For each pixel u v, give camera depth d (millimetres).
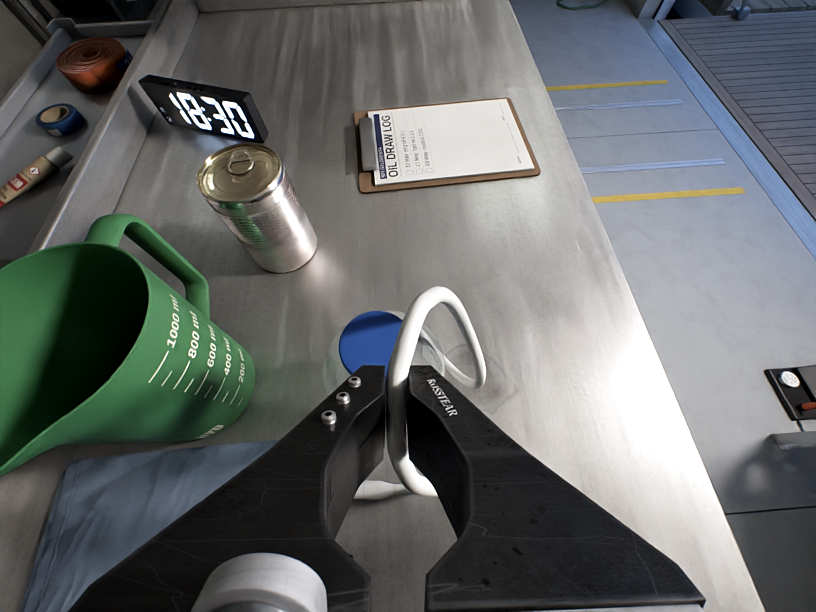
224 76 527
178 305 205
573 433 283
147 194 415
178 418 220
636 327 325
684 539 249
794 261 1382
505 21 589
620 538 56
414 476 129
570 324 328
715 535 249
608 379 303
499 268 358
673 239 1442
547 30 2224
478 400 296
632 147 1704
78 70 533
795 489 1016
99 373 253
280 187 278
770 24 2212
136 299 248
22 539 255
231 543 54
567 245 370
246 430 288
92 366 248
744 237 1440
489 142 439
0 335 196
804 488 1017
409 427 105
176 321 196
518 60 534
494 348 318
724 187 1571
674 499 260
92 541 250
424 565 244
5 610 236
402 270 359
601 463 272
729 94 1886
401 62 537
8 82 1937
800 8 2324
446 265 361
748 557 943
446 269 359
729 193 1553
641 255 1407
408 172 417
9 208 449
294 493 64
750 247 1416
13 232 430
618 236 1454
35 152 499
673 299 1312
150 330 173
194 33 588
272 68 535
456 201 402
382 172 417
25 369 207
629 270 1375
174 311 197
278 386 305
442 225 386
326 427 84
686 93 1896
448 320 332
